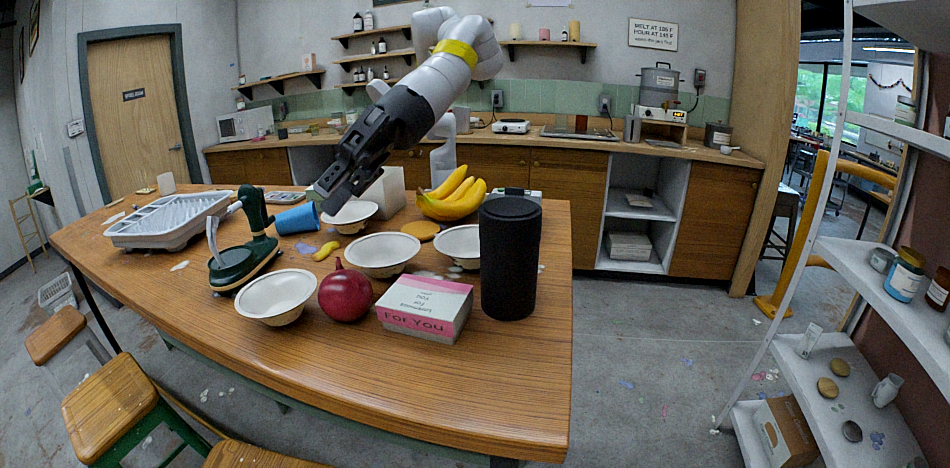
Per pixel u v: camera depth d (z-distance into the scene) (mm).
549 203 877
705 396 1250
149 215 672
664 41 1923
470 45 435
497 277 431
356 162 337
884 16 362
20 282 1548
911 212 539
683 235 1878
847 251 624
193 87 2181
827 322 1518
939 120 376
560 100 2268
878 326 649
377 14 2247
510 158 1928
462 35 436
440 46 433
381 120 328
